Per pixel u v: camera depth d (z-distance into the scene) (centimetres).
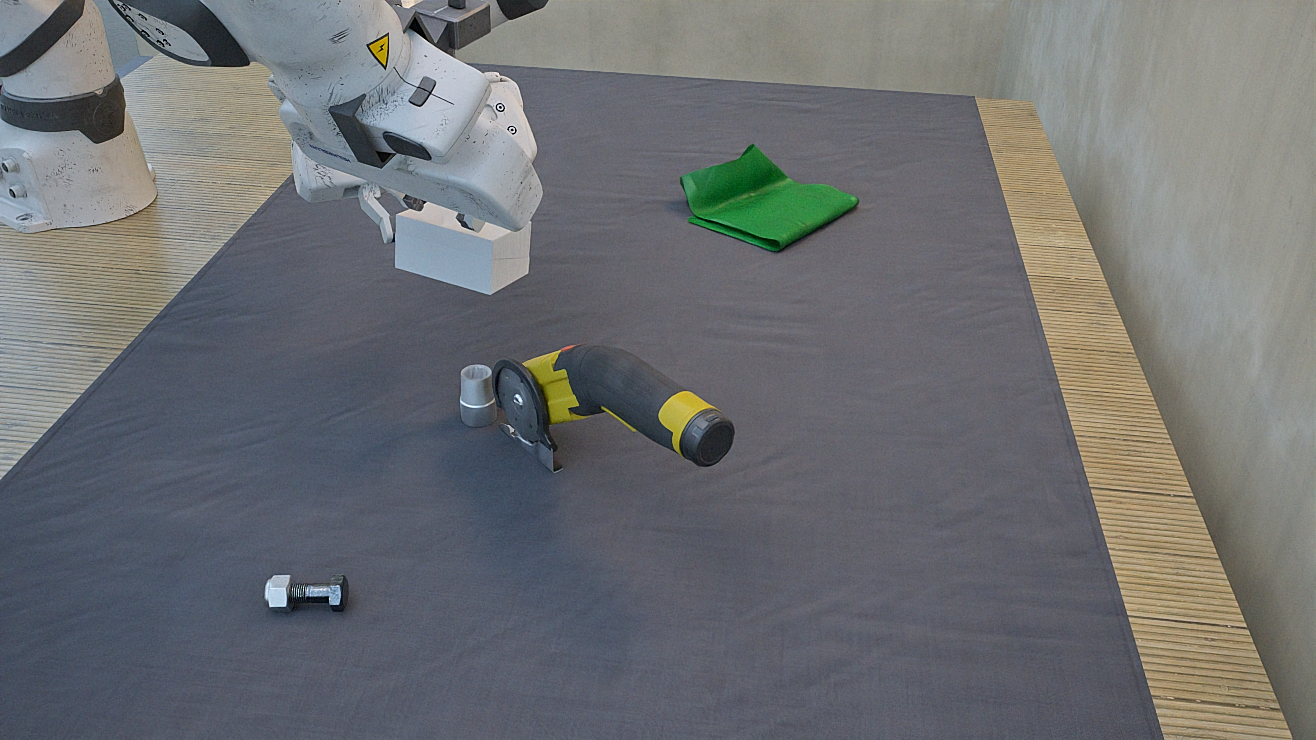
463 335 113.4
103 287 119.6
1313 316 99.4
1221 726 75.8
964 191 144.5
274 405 102.8
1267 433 106.3
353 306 117.4
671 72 266.3
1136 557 89.2
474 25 84.3
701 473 96.3
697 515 91.9
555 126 158.9
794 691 77.2
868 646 80.7
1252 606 106.3
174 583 84.1
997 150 156.1
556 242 130.2
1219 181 123.0
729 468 97.0
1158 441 101.9
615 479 95.4
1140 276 146.4
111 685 76.2
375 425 100.7
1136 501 94.9
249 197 138.2
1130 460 99.5
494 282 93.8
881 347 113.5
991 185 146.2
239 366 107.8
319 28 68.4
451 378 107.1
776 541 89.5
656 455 98.2
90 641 79.3
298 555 86.9
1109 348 114.6
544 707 75.6
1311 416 98.2
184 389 104.5
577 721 74.7
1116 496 95.4
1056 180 148.3
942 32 254.5
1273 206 109.2
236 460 96.2
